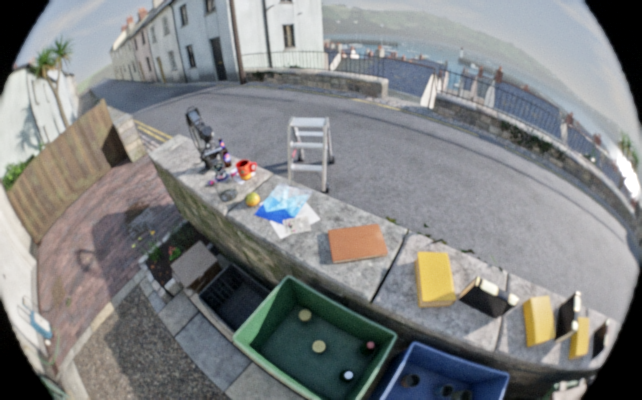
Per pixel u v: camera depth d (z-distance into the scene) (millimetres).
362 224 1076
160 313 1562
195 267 1528
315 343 949
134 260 1979
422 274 782
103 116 3056
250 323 838
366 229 1023
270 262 1265
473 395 603
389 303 778
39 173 1869
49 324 897
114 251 2050
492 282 760
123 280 1767
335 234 1013
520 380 559
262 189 1305
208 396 1078
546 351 416
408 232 1047
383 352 745
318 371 911
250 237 1188
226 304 1691
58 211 2508
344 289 862
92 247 2064
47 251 1855
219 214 1245
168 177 1756
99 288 1630
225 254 2024
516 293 686
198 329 1500
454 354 756
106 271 1817
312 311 1141
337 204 1184
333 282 878
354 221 1093
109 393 770
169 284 1682
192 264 1547
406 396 752
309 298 1015
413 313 733
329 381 867
